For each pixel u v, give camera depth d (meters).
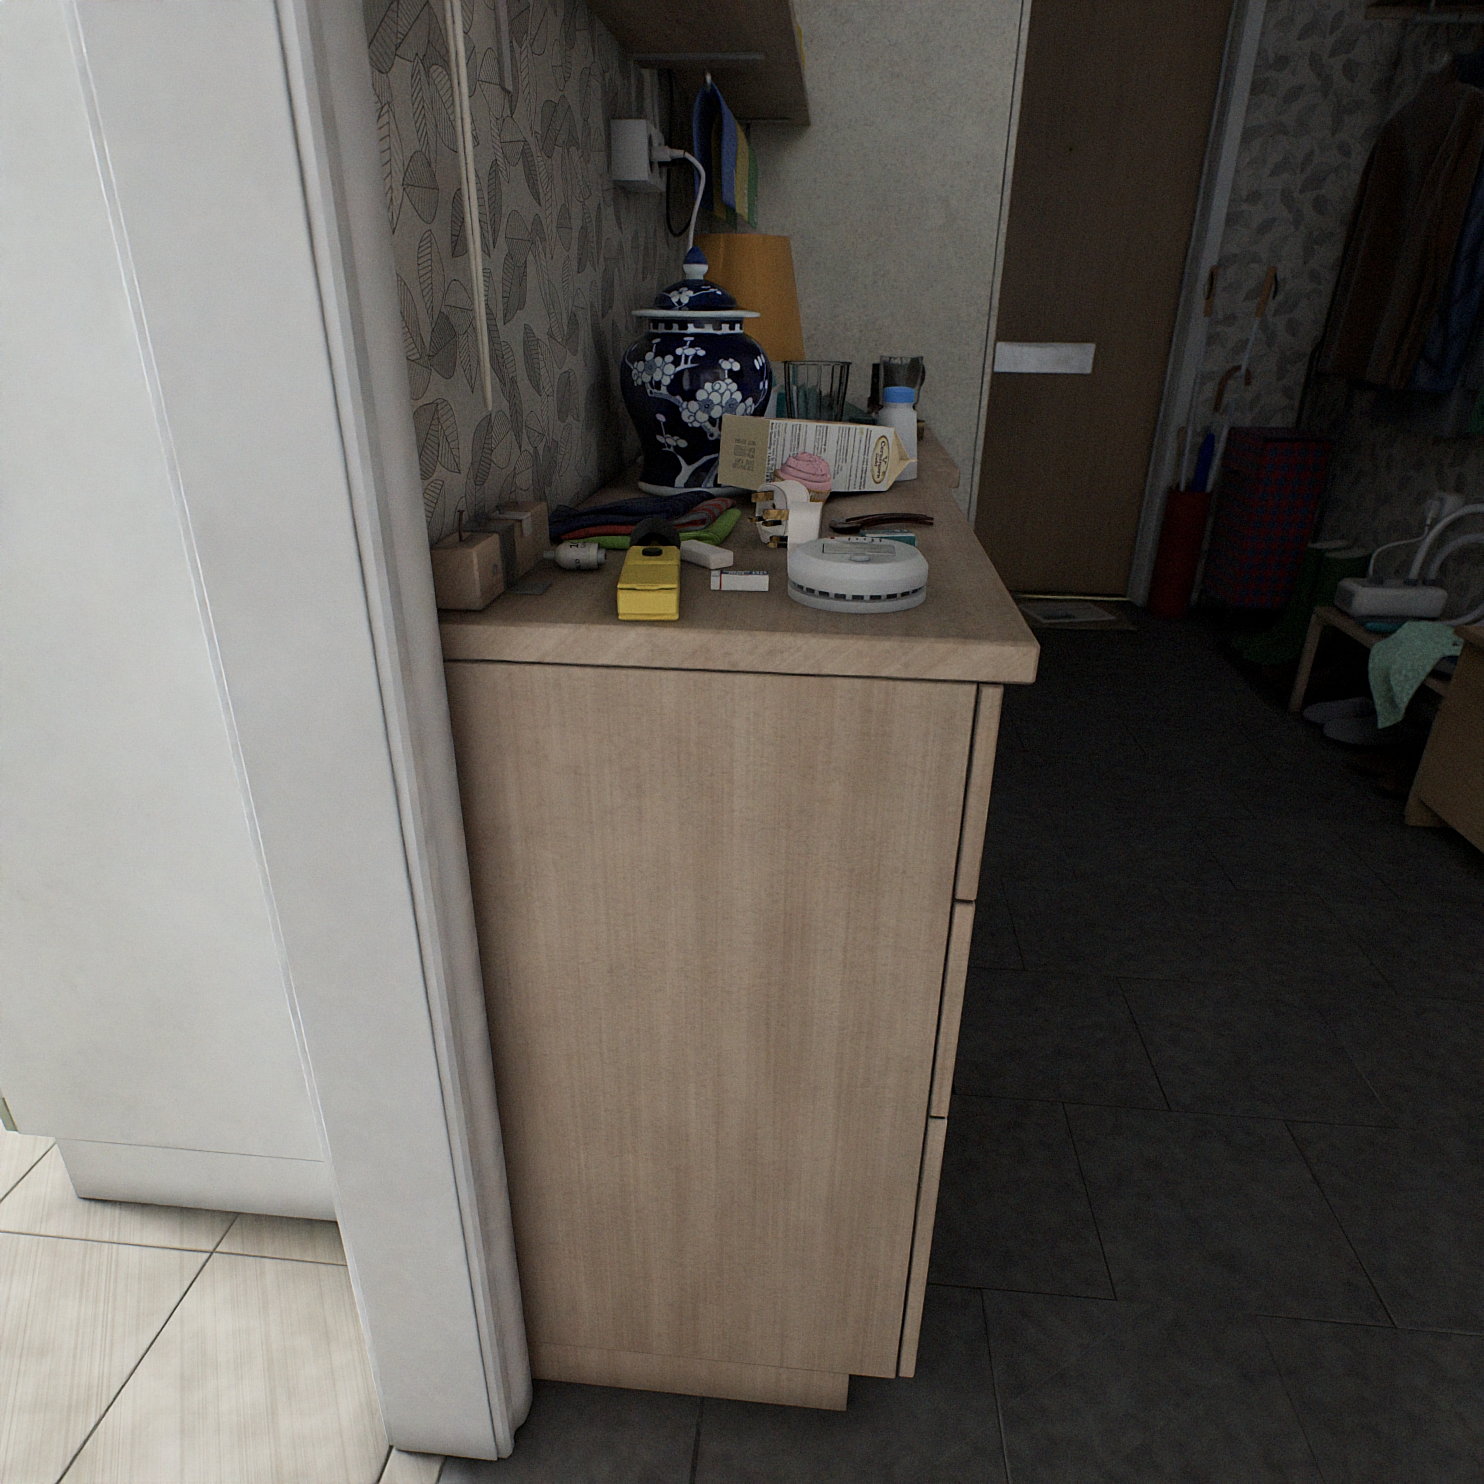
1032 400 3.511
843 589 0.688
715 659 0.662
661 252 1.475
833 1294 0.910
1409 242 2.346
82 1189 1.199
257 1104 1.107
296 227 0.502
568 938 0.771
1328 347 2.739
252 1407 0.980
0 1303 1.078
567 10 0.937
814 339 2.067
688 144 1.672
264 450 0.552
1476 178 2.244
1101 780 2.306
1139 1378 1.015
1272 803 2.205
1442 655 2.074
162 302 0.524
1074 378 3.468
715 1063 0.809
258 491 0.562
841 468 1.085
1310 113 3.003
